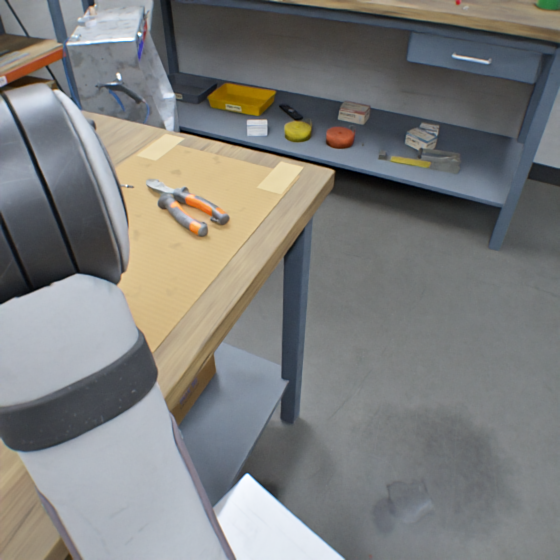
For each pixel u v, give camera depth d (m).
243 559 0.559
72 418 0.138
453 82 2.354
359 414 1.481
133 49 1.675
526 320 1.747
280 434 1.436
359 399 1.521
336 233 2.143
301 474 1.343
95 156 0.137
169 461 0.159
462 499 1.275
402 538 1.206
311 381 1.575
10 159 0.125
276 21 2.584
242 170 0.930
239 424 1.226
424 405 1.498
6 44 2.328
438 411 1.481
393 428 1.442
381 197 2.346
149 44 2.097
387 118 2.500
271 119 2.503
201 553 0.164
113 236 0.141
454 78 2.341
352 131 2.365
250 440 1.193
